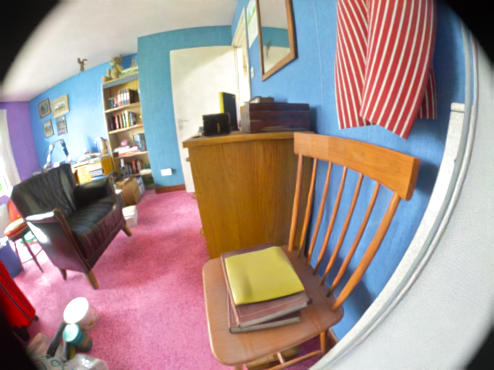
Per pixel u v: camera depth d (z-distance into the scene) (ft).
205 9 4.439
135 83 7.297
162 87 6.528
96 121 7.472
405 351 0.322
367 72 0.615
